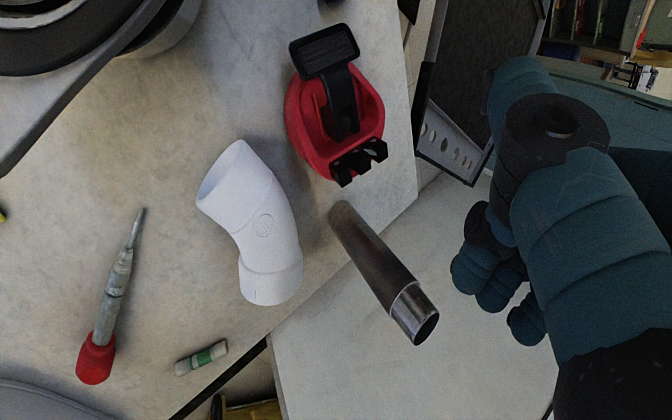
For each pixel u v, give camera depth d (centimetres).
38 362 12.5
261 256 15.0
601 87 81.3
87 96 10.0
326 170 15.6
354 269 156.5
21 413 11.5
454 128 57.0
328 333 133.4
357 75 16.3
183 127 13.5
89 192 11.7
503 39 54.2
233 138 15.5
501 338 99.6
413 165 27.4
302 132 14.4
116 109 11.1
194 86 13.0
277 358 134.1
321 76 13.2
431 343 110.4
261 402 163.6
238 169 12.4
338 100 13.9
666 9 114.8
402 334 118.3
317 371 121.3
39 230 10.5
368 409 101.9
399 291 14.6
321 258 25.2
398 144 24.6
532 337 7.4
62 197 10.8
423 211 167.1
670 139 58.1
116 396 17.6
